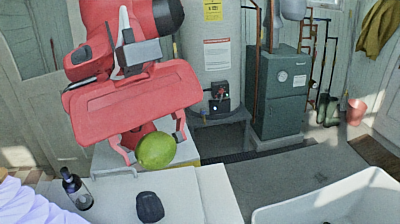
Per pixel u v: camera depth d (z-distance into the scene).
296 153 1.898
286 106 1.785
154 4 0.335
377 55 1.812
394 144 1.742
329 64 2.282
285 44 1.948
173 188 0.544
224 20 1.374
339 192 0.604
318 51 2.172
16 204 0.239
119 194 0.530
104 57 0.254
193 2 1.317
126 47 0.194
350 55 2.139
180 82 0.312
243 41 2.009
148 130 0.858
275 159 1.867
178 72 0.312
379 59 1.796
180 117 0.311
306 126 2.253
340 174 1.569
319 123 2.253
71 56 0.232
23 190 0.269
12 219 0.232
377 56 1.815
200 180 0.592
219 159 1.943
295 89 1.723
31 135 1.545
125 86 0.274
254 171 1.770
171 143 0.297
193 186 0.546
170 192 0.532
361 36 1.717
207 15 1.341
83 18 0.266
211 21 1.362
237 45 1.539
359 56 2.099
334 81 2.424
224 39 1.442
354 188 0.623
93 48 0.245
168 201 0.507
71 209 0.474
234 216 0.478
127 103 0.272
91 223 0.441
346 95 2.330
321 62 2.253
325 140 2.000
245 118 1.782
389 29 1.592
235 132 2.288
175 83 0.308
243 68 2.159
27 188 0.284
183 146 0.859
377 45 1.643
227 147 2.084
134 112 0.274
